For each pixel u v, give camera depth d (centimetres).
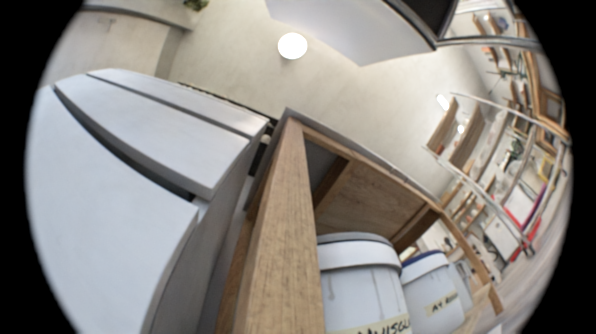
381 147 226.0
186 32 129.4
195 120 22.3
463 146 109.0
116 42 40.0
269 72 174.5
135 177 8.8
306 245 10.9
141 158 11.5
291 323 5.6
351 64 168.6
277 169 18.3
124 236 5.3
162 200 9.3
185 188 13.3
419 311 14.9
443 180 261.1
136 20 43.9
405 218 67.9
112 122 10.4
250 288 6.7
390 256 15.6
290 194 15.4
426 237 159.3
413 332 12.4
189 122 20.8
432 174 252.5
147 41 80.1
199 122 22.4
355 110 199.5
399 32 44.5
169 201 9.6
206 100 33.6
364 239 16.8
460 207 210.1
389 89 182.1
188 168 13.6
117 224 5.4
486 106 165.7
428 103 186.2
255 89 184.7
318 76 178.1
